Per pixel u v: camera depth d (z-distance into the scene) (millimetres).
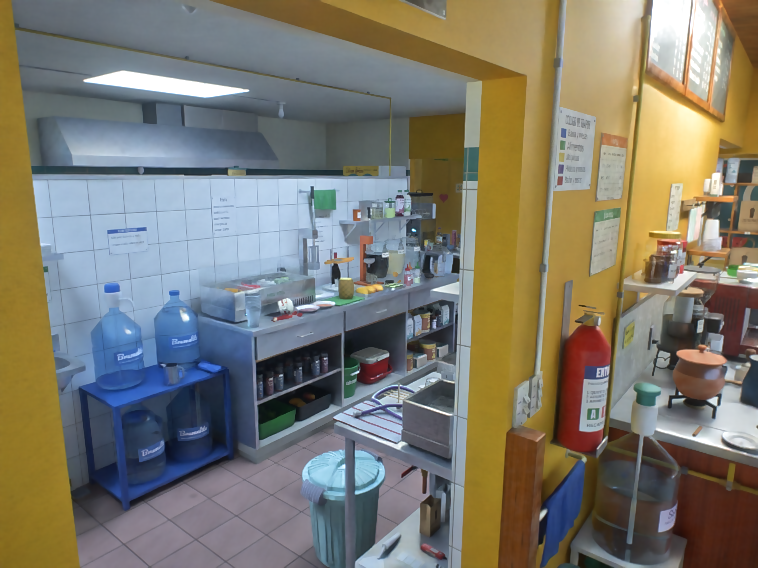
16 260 449
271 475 3300
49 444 489
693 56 2524
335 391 4047
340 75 4195
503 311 1295
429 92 5034
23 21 2737
